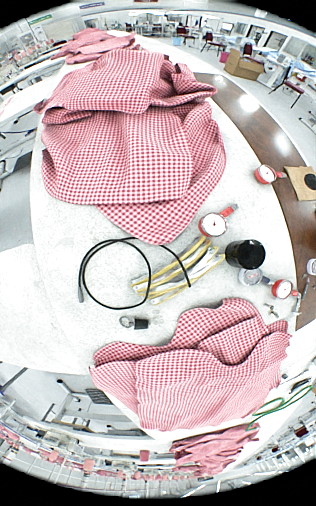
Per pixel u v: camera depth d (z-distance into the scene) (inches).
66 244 14.34
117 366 12.44
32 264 15.80
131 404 13.14
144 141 12.73
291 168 14.47
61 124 14.20
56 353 15.31
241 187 14.62
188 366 11.85
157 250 14.34
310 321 13.87
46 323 15.51
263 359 12.12
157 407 12.39
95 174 14.20
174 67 10.38
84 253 14.31
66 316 14.04
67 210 14.47
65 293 14.14
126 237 14.38
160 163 12.99
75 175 14.09
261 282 14.24
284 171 14.66
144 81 8.93
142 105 10.96
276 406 12.98
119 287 14.20
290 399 12.22
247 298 14.17
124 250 14.33
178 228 13.79
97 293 14.16
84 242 14.35
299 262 14.21
